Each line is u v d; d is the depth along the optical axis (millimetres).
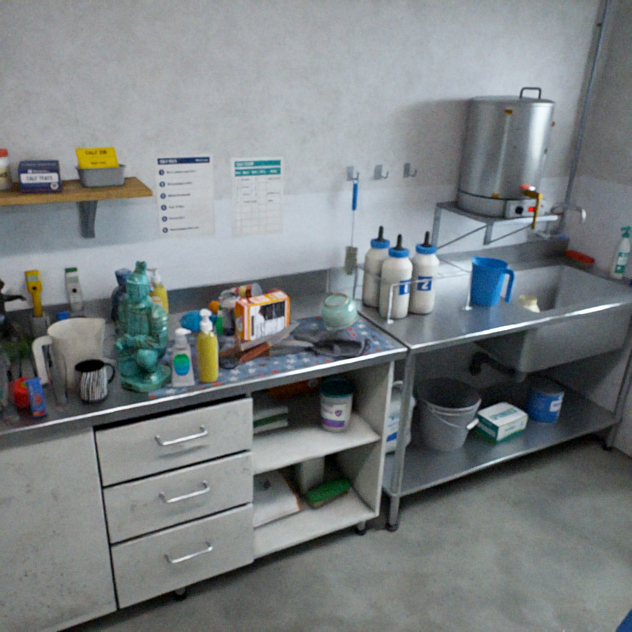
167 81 1978
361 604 2155
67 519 1741
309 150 2306
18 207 1915
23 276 2000
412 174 2569
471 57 2484
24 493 1648
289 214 2370
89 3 1795
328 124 2301
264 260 2396
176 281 2258
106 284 2139
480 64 2517
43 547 1739
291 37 2111
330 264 2550
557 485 2816
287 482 2451
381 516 2578
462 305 2480
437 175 2632
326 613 2114
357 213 2515
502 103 2299
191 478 1892
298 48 2137
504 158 2370
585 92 2850
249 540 2111
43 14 1753
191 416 1804
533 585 2265
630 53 2723
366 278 2394
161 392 1748
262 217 2320
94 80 1878
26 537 1702
